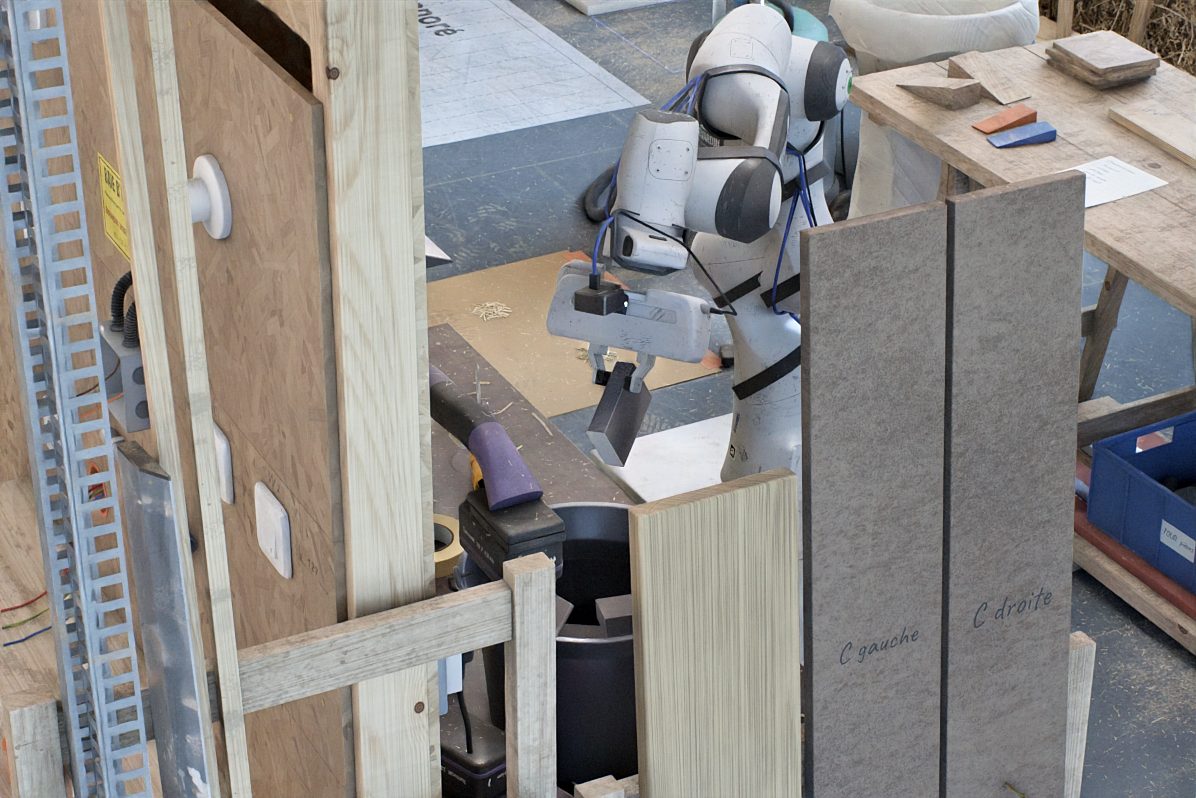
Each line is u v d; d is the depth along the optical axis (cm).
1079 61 523.5
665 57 749.0
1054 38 718.5
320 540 269.5
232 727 258.7
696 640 281.4
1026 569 300.2
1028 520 297.8
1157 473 514.7
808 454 281.2
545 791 282.5
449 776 306.8
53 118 224.3
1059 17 714.0
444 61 746.4
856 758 298.3
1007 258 283.7
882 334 279.6
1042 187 282.5
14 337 235.5
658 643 279.3
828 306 275.2
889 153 570.8
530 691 275.6
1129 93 519.3
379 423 260.0
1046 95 518.5
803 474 283.2
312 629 278.4
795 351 377.0
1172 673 483.7
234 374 283.6
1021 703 306.9
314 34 242.7
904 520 289.6
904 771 302.3
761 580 282.6
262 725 303.4
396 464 263.0
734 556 279.9
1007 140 497.4
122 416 314.3
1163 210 471.7
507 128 704.4
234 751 259.7
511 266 631.1
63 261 229.0
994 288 284.3
